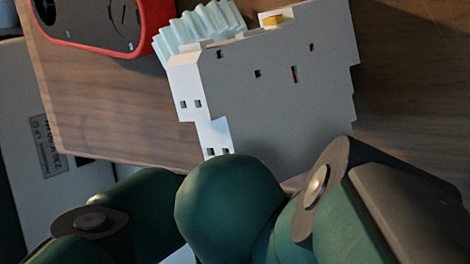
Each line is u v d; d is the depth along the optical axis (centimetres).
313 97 24.5
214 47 21.9
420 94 24.4
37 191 73.8
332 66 25.1
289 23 24.1
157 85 37.4
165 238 14.9
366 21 25.3
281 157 23.6
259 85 23.0
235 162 12.5
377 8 24.7
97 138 44.8
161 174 15.6
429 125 24.5
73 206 76.7
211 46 22.7
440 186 9.7
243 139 22.6
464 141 23.7
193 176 12.6
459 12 22.4
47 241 13.6
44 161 73.9
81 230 13.9
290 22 24.1
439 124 24.2
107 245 13.6
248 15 30.0
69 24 38.5
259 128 23.0
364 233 7.5
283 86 23.6
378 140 26.5
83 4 36.6
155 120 38.6
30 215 73.7
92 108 44.0
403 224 7.1
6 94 70.6
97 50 37.0
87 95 44.0
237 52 22.4
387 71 25.2
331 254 7.9
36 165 73.4
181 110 22.9
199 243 12.5
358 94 26.6
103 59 41.0
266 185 12.5
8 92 70.7
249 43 22.7
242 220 12.1
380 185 8.2
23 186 72.8
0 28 88.8
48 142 73.9
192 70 21.7
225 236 12.2
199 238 12.4
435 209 7.6
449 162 24.4
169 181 15.5
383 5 24.5
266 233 11.6
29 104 72.2
